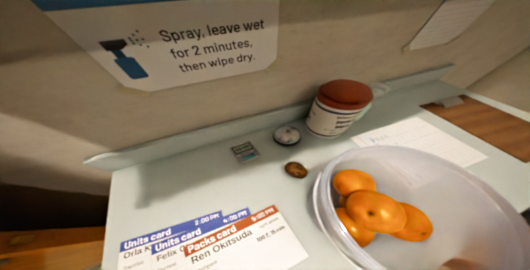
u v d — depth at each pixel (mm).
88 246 406
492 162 409
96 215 674
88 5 170
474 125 495
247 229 317
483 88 986
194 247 299
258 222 325
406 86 624
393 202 206
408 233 219
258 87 369
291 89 419
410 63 523
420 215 225
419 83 646
